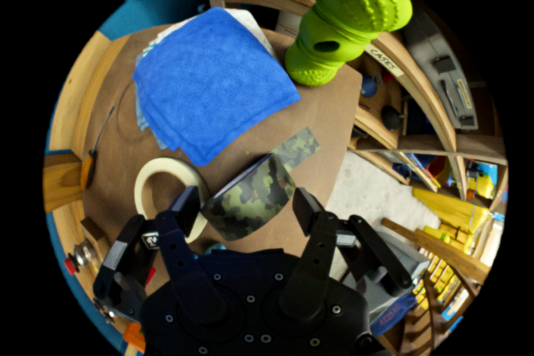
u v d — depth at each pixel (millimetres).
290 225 185
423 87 176
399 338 391
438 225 1886
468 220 567
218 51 93
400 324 593
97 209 127
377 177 1230
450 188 630
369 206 1263
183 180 134
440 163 592
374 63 520
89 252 80
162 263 165
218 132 141
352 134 911
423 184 971
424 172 665
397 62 169
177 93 98
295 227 187
